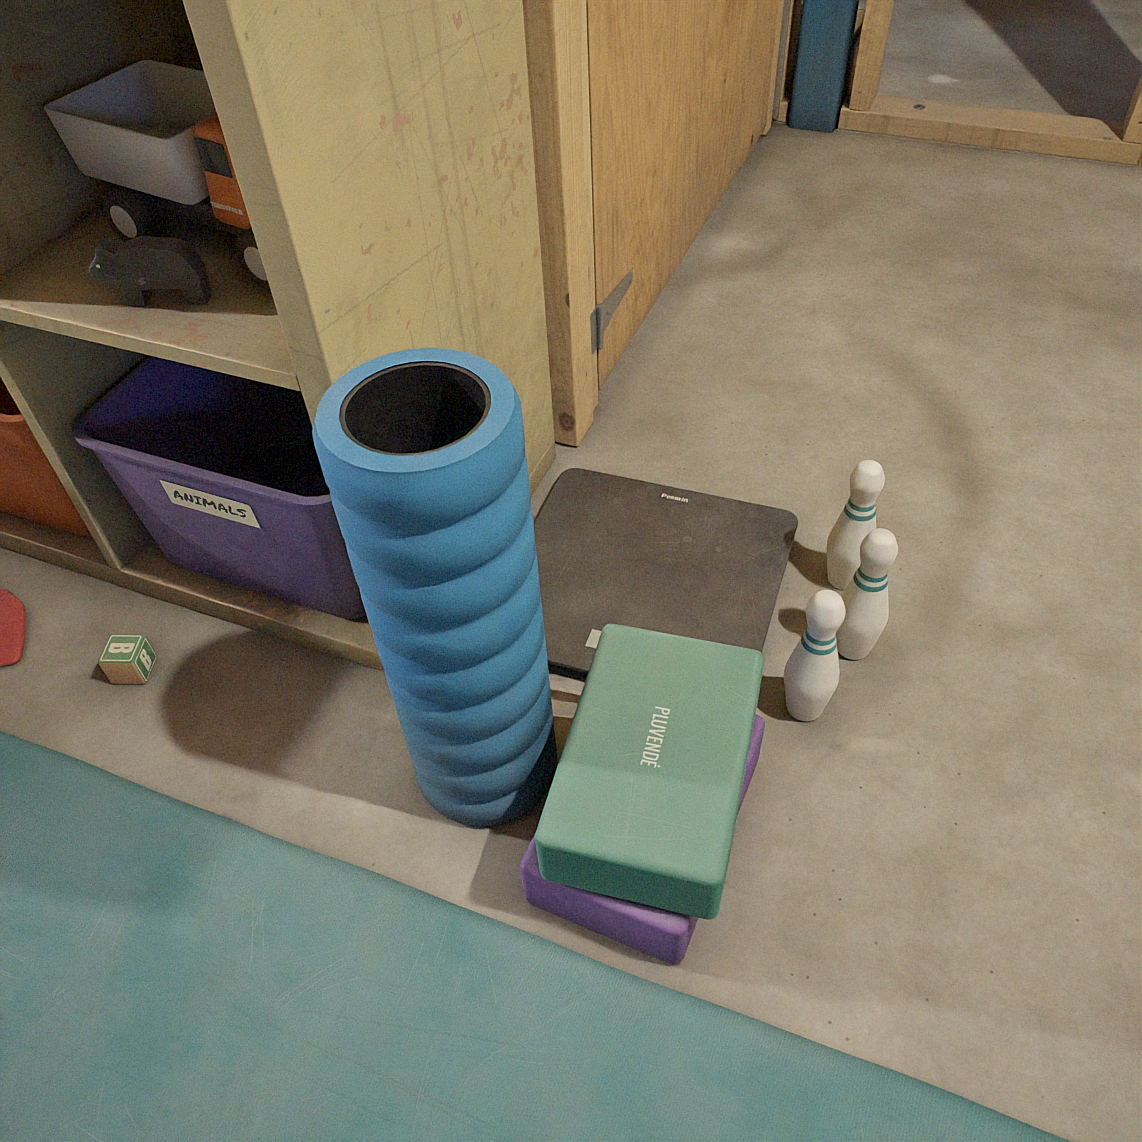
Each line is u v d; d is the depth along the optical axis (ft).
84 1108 2.563
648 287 4.726
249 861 3.015
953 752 3.177
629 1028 2.636
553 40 3.060
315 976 2.768
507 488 2.172
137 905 2.935
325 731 3.343
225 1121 2.527
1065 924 2.786
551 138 3.294
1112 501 3.914
